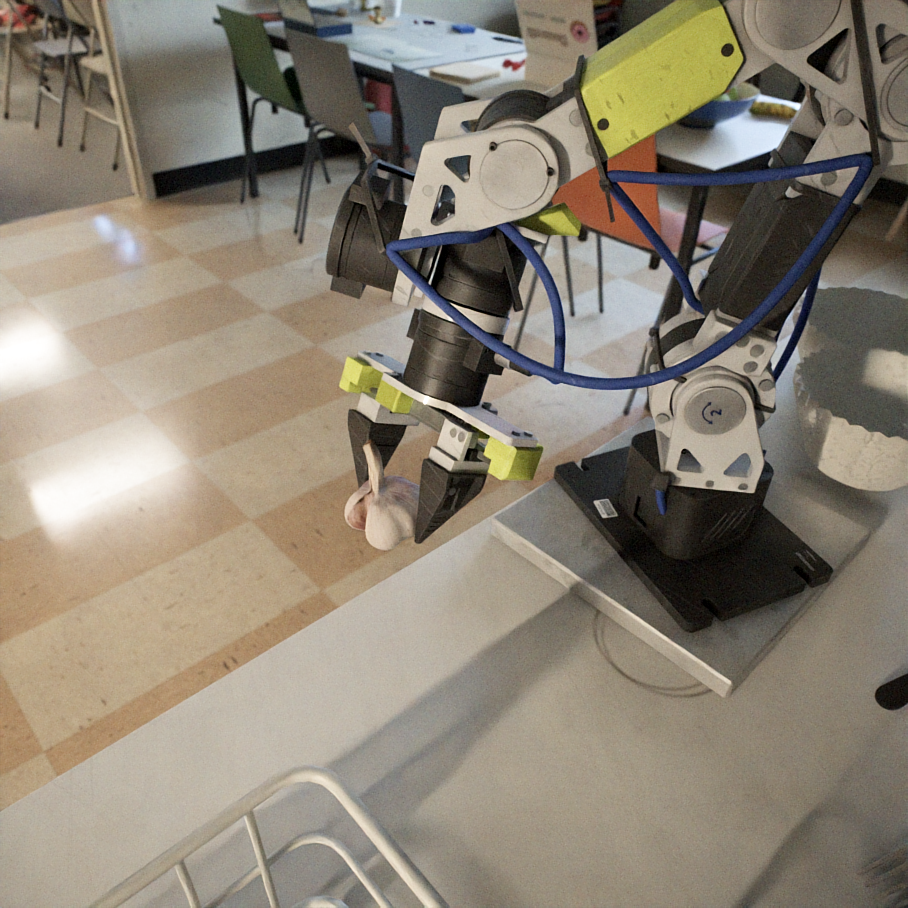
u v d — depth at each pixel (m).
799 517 0.619
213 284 2.974
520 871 0.417
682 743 0.479
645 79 0.396
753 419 0.500
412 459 2.168
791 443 0.726
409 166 4.111
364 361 0.565
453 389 0.500
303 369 2.518
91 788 0.446
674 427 0.511
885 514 0.651
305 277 3.043
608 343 2.706
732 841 0.433
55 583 1.776
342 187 3.837
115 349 2.582
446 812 0.441
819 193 0.419
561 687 0.508
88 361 2.520
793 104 2.387
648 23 0.426
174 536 1.906
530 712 0.493
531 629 0.545
